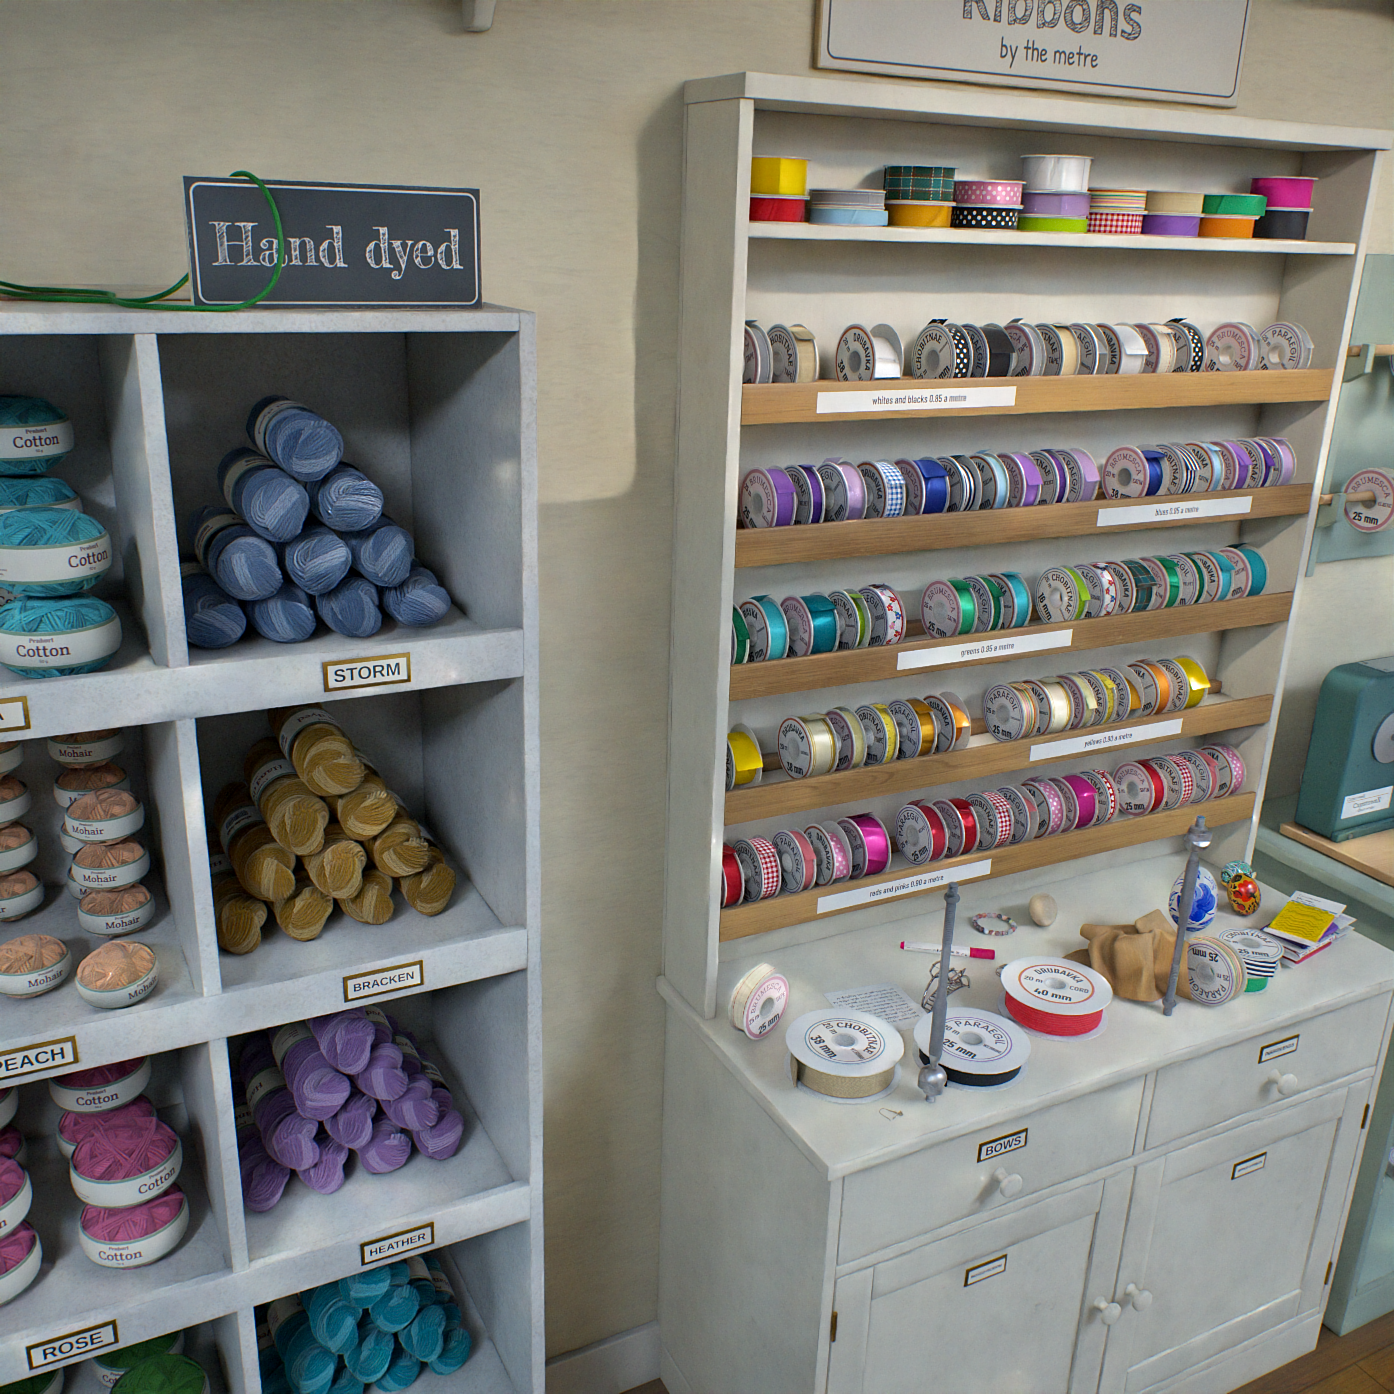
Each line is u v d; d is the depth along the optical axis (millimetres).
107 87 1288
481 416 1294
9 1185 1300
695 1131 1920
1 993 1259
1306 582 2326
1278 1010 1898
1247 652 2208
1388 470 2196
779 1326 1760
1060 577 1956
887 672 1783
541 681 1702
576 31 1473
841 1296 1663
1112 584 1966
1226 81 1888
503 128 1469
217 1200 1393
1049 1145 1762
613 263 1574
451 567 1443
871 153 1671
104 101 1290
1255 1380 2214
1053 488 1853
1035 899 2106
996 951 2027
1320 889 2221
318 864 1363
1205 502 1959
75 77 1274
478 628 1371
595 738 1765
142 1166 1337
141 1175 1332
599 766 1781
